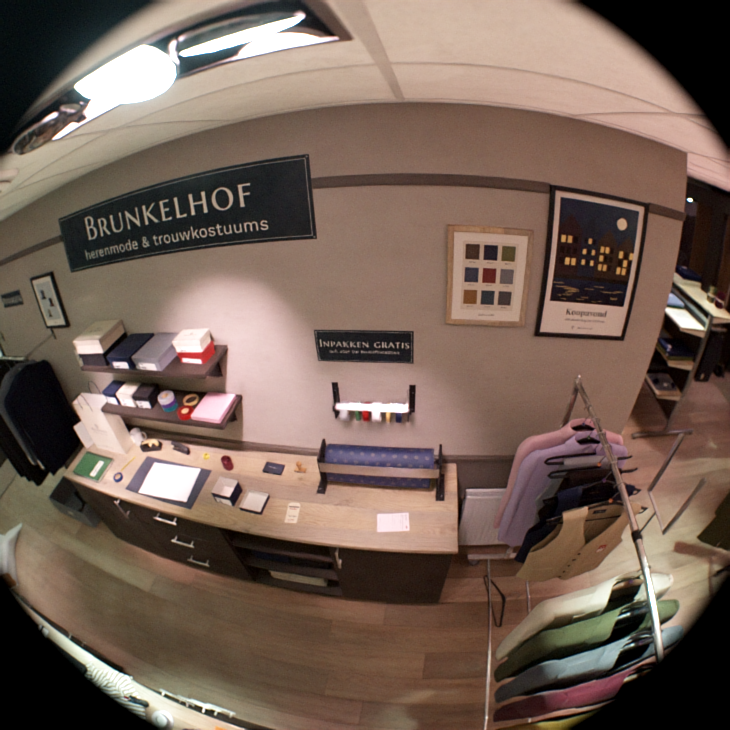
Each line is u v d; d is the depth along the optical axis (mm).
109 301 1701
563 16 189
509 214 1247
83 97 307
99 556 2245
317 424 1946
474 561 2231
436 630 1891
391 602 2101
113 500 1902
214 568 2153
